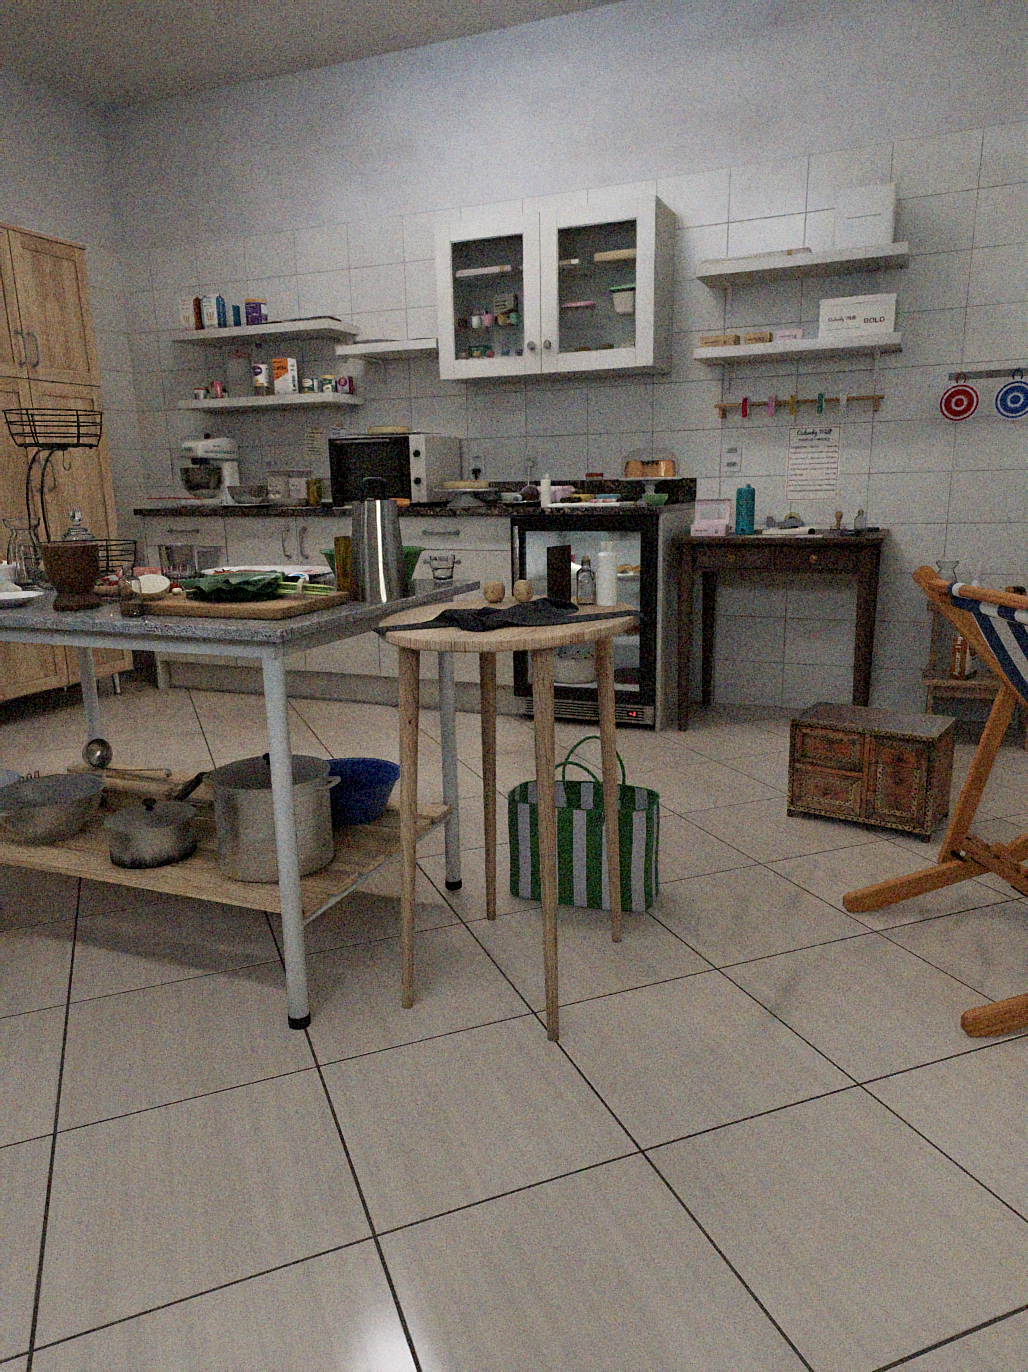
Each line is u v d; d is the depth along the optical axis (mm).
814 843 2682
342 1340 1178
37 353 4071
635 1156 1473
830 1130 1525
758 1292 1233
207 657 4696
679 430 4152
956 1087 1627
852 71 3641
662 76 3895
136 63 4399
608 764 2027
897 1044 1747
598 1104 1593
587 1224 1344
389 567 1940
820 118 3711
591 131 4043
